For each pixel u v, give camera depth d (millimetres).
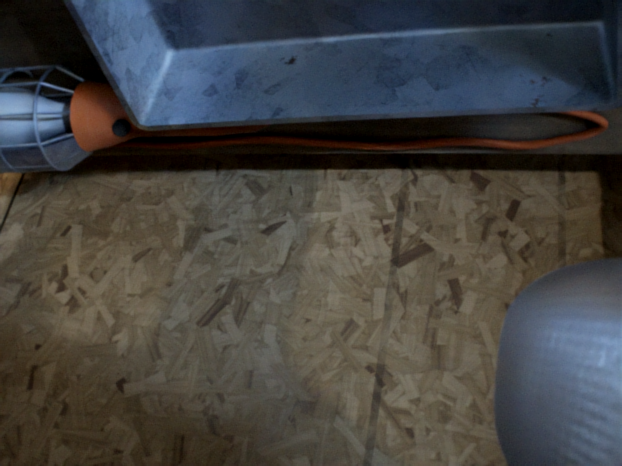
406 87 635
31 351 837
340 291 810
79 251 900
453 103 617
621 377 55
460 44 645
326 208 870
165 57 713
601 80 595
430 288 794
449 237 822
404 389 740
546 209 819
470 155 874
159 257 875
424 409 726
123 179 947
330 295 810
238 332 806
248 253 856
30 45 744
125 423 772
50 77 774
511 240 806
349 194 875
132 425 769
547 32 630
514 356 67
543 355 63
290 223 868
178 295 843
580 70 604
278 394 761
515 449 66
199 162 940
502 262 795
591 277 62
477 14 638
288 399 756
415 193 860
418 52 651
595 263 66
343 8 655
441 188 857
